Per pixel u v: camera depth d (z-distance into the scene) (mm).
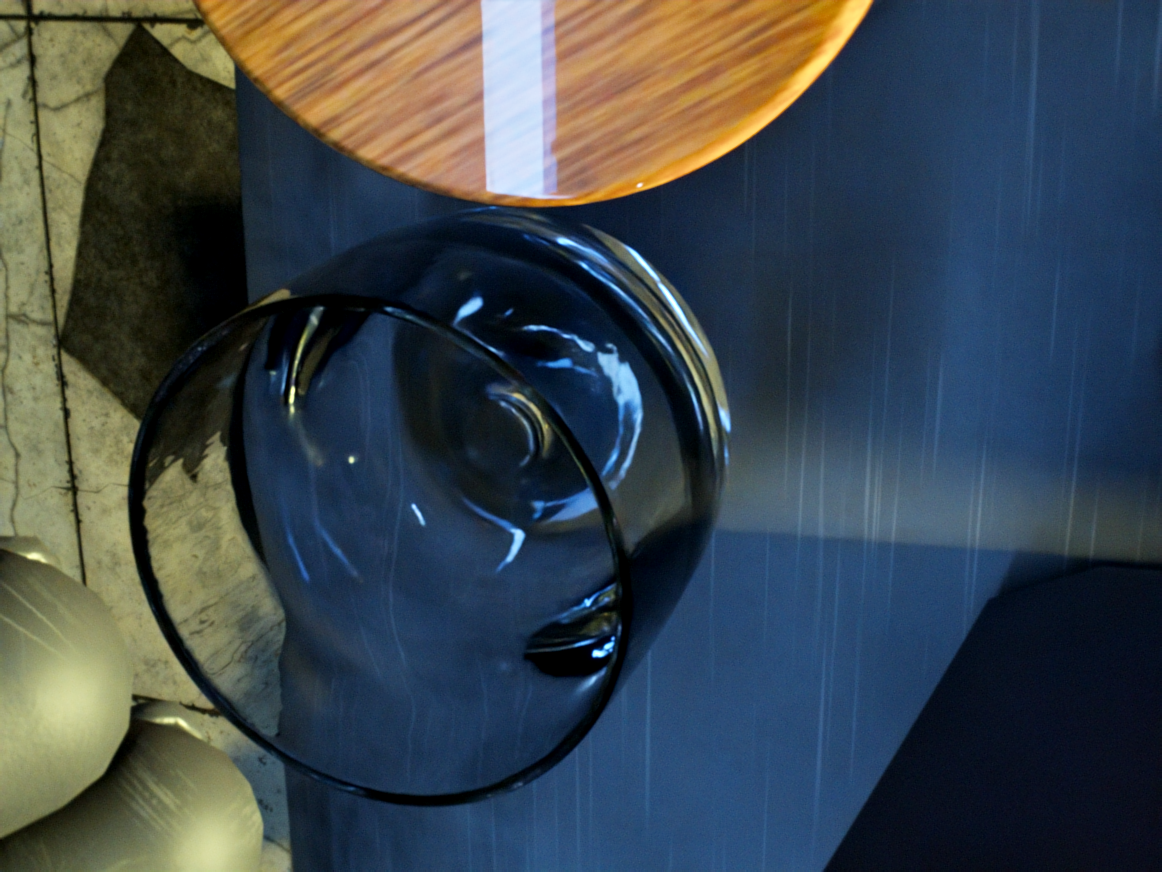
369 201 379
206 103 1429
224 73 1410
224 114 1426
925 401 351
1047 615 329
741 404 365
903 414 354
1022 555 354
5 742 97
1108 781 262
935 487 356
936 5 326
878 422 356
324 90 232
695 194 354
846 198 344
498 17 221
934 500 357
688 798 400
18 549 107
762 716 387
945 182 336
